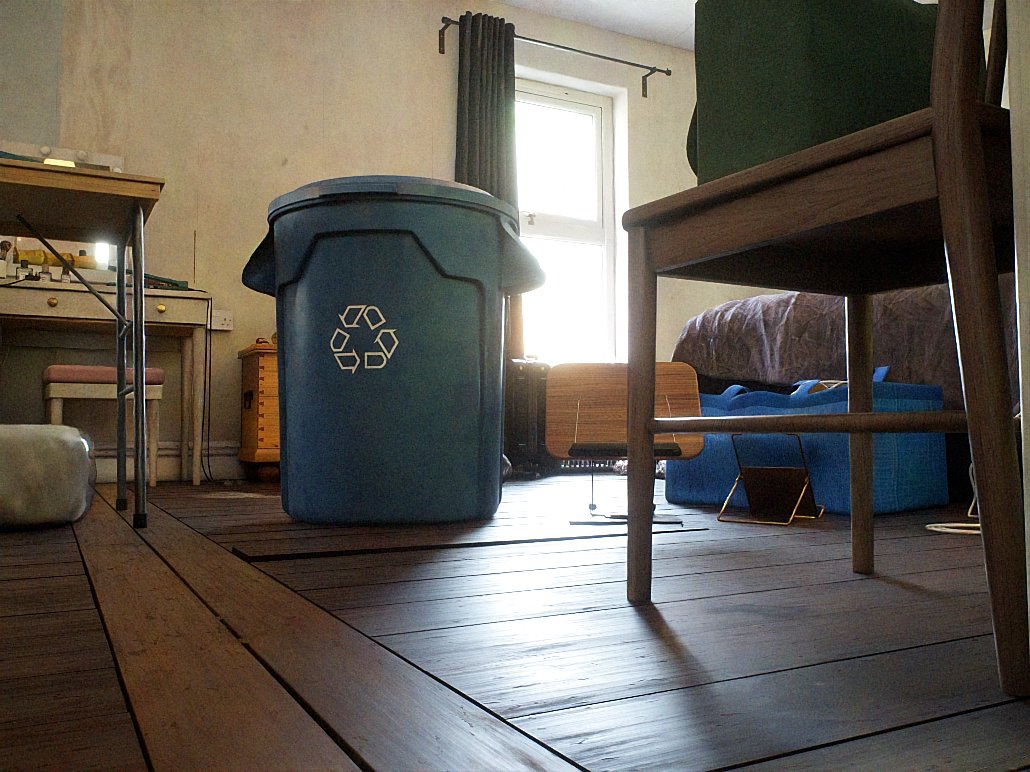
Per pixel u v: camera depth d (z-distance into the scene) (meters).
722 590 1.082
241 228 3.972
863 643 0.803
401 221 1.825
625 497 2.660
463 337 1.898
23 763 0.520
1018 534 0.650
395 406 1.830
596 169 5.096
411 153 4.380
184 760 0.523
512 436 3.898
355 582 1.150
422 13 4.447
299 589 1.100
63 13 3.674
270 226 2.047
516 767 0.509
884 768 0.506
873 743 0.547
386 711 0.613
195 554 1.428
